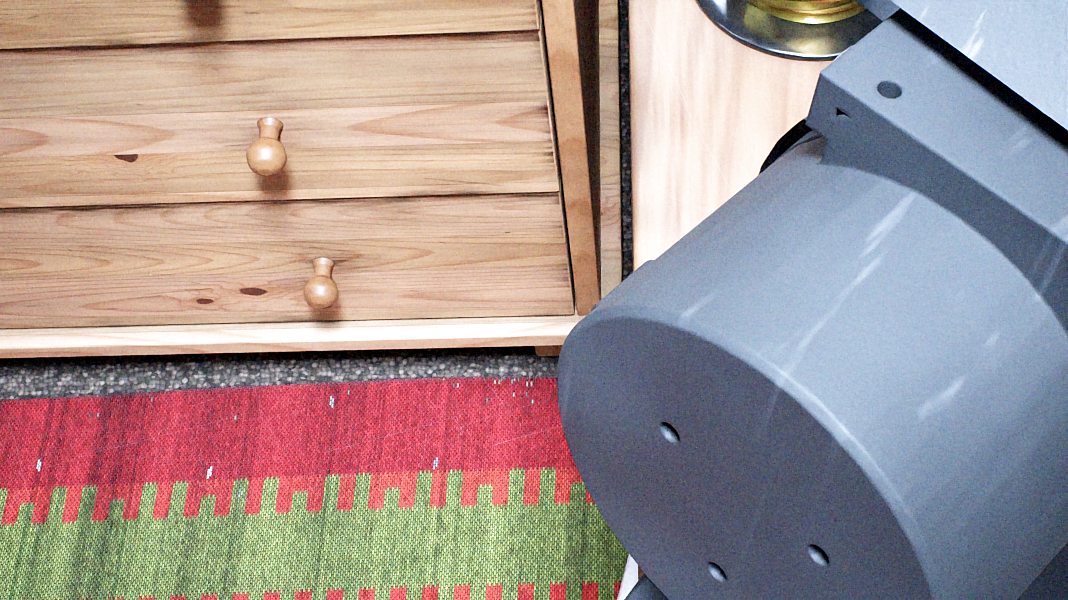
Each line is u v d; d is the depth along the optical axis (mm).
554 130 1070
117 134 1063
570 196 1128
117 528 1315
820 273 197
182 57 992
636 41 592
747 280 198
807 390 186
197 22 956
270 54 988
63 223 1164
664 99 579
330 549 1295
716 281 199
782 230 204
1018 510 195
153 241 1184
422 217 1152
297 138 1064
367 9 944
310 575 1286
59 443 1354
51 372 1389
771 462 197
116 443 1349
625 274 1394
